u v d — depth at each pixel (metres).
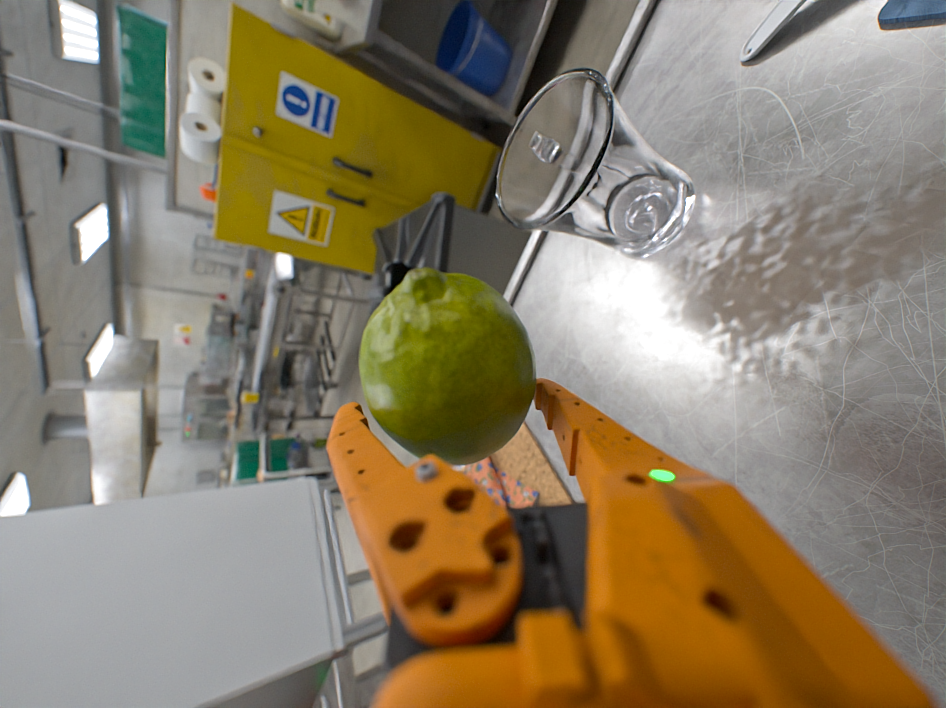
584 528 0.058
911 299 0.165
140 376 4.623
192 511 1.132
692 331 0.239
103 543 0.980
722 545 0.054
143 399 4.874
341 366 4.132
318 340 5.273
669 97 0.267
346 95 1.372
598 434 0.092
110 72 5.303
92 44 4.633
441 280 0.095
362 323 3.633
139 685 0.787
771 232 0.209
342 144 1.454
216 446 8.830
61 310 4.748
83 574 0.911
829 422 0.183
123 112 2.087
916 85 0.169
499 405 0.094
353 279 4.042
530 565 0.057
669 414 0.247
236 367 5.091
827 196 0.190
